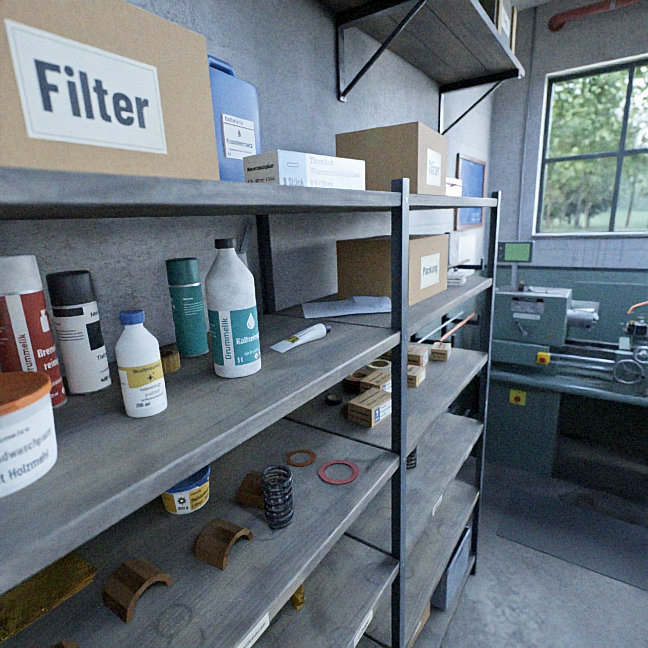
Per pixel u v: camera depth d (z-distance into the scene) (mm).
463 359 1757
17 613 662
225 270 694
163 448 511
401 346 988
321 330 937
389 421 1253
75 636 632
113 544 813
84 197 366
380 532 1268
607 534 2322
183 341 852
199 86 561
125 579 682
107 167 467
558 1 2801
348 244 1321
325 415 1309
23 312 590
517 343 2797
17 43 385
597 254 3005
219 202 492
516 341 2830
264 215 1158
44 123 410
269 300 1223
